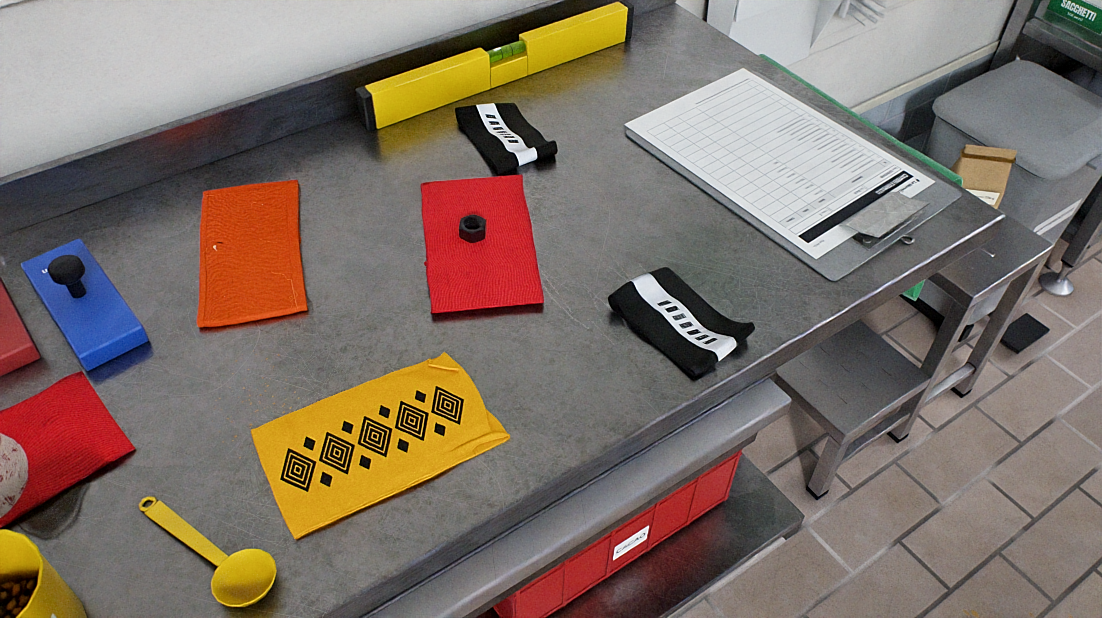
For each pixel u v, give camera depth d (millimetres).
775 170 1011
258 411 770
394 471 722
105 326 805
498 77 1116
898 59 1819
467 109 1060
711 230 944
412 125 1065
